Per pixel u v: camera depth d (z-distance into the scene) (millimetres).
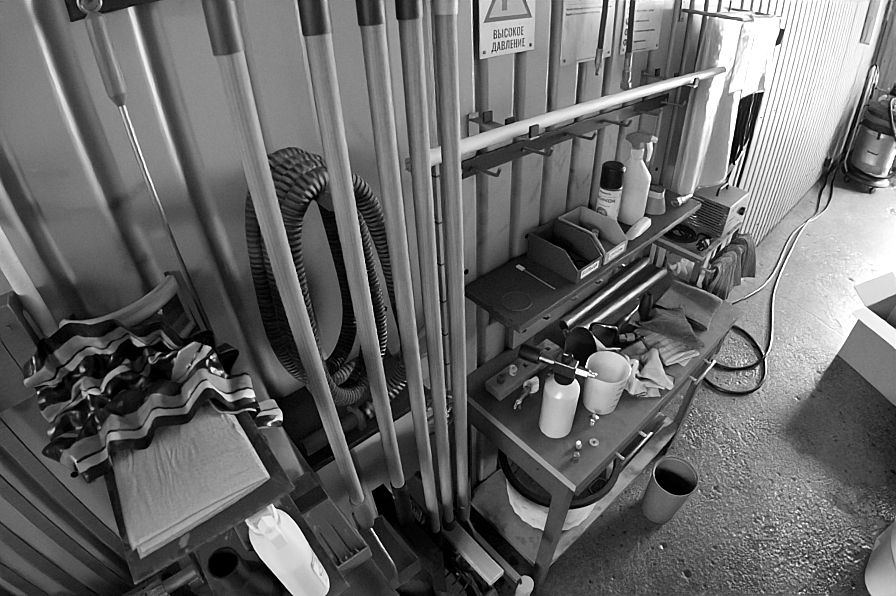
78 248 578
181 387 490
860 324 2251
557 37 993
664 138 1530
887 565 1345
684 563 1643
